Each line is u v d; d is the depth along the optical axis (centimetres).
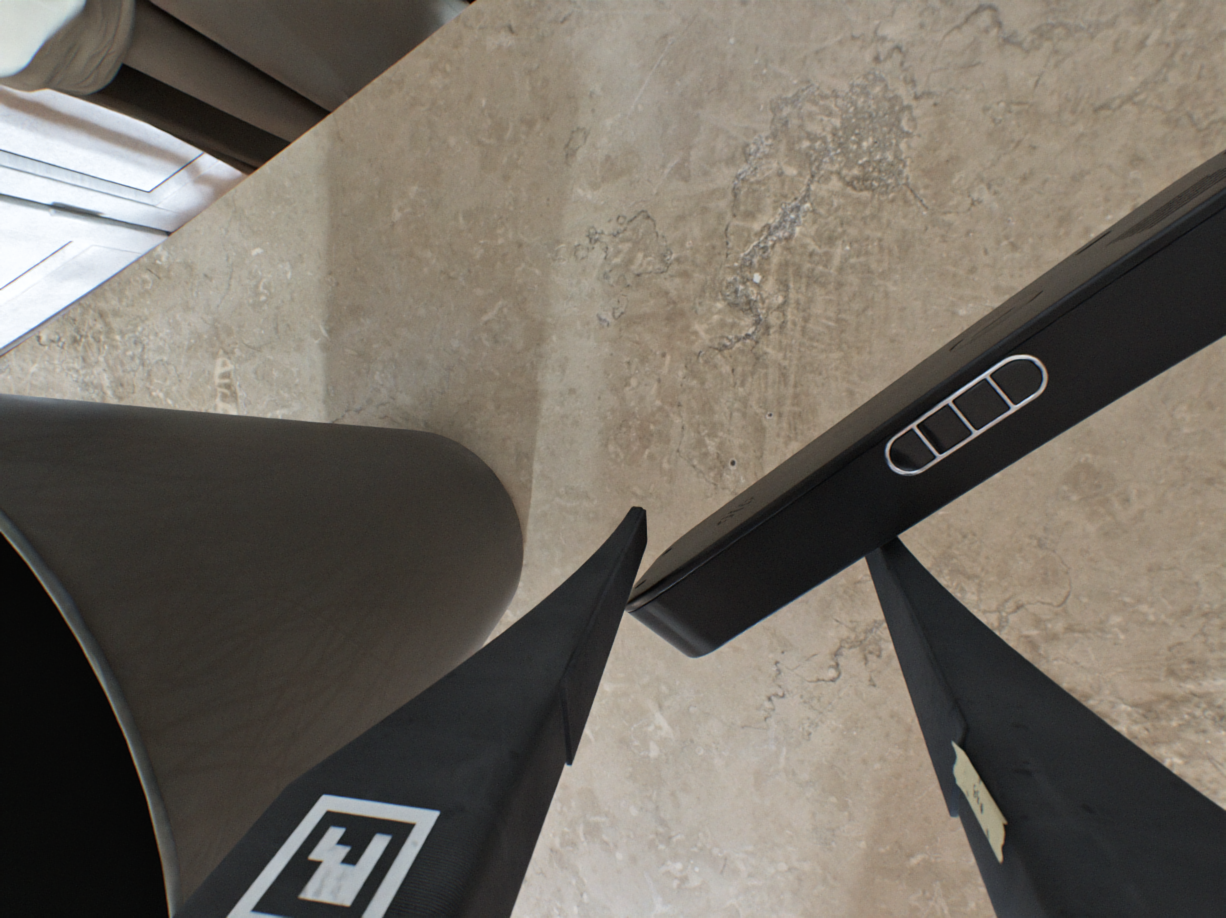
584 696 12.4
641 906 47.9
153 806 16.3
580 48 39.5
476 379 44.5
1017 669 10.9
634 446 42.6
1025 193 35.3
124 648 16.8
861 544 15.3
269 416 48.9
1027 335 13.4
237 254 47.4
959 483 14.4
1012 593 38.5
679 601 16.8
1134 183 34.2
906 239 37.0
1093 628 37.8
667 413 41.7
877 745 41.9
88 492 18.5
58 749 31.0
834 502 15.2
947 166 35.9
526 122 41.0
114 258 149.0
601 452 43.2
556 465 44.1
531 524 45.2
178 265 48.7
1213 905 7.1
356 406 47.0
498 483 44.2
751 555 16.0
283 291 47.0
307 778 9.3
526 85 40.6
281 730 20.7
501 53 40.7
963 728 9.8
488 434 44.9
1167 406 35.3
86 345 51.9
